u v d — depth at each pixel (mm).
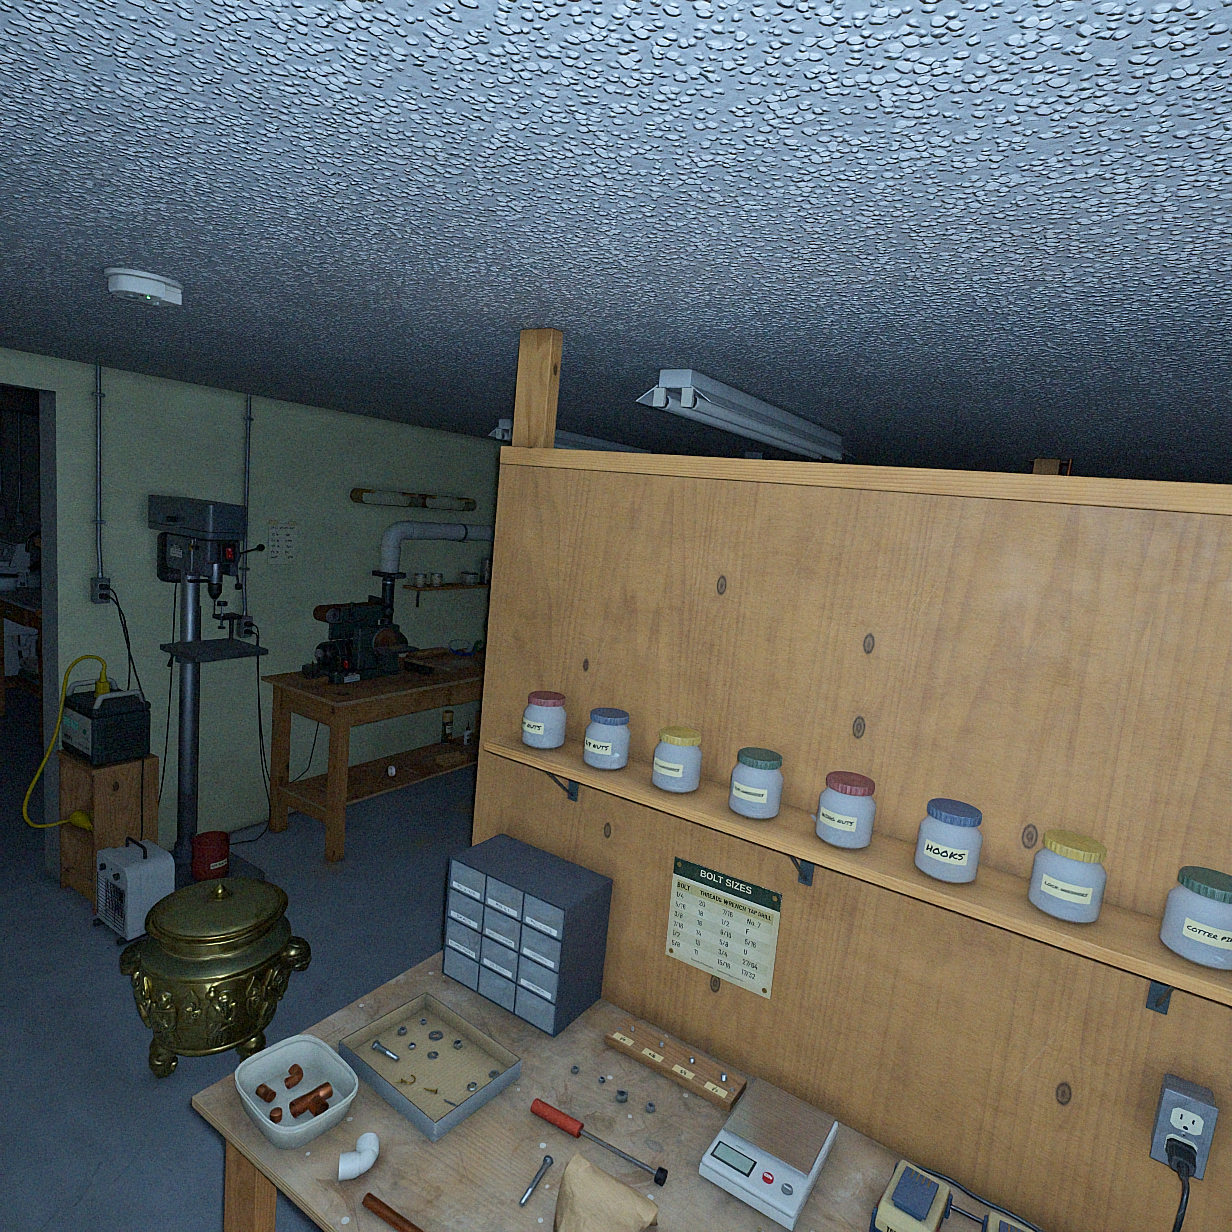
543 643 1574
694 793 1310
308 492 3842
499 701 1652
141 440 3157
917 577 1162
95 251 1316
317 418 3817
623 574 1454
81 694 3052
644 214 906
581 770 1367
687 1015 1444
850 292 1124
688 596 1381
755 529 1301
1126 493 1009
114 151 877
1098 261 911
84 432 2982
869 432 2673
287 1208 1872
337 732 3485
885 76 585
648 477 1410
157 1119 2088
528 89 655
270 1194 1221
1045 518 1064
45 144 877
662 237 976
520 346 1593
